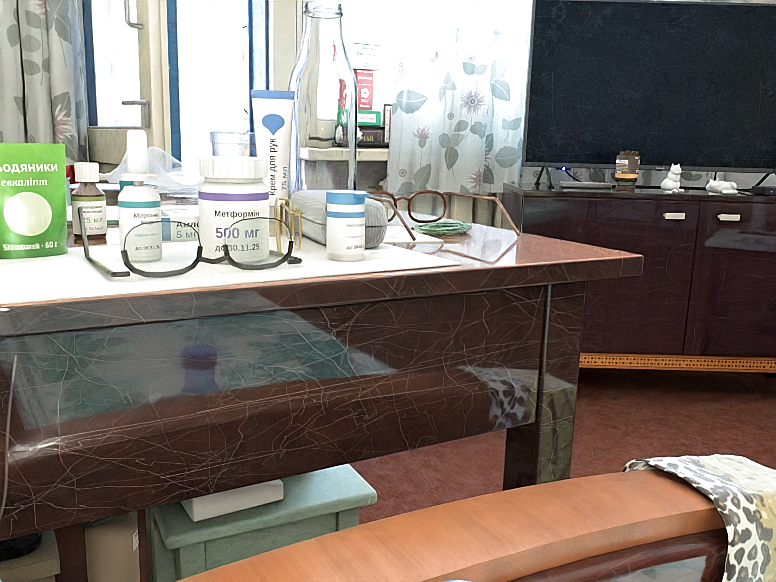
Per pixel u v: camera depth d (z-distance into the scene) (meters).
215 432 0.529
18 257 0.551
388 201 0.741
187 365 0.509
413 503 1.715
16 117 1.817
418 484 1.811
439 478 1.846
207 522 0.937
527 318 0.662
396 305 0.587
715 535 0.550
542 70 2.419
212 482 0.535
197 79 2.547
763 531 0.561
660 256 2.285
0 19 1.760
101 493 0.495
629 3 2.375
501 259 0.619
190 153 2.517
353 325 0.571
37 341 0.456
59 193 0.570
